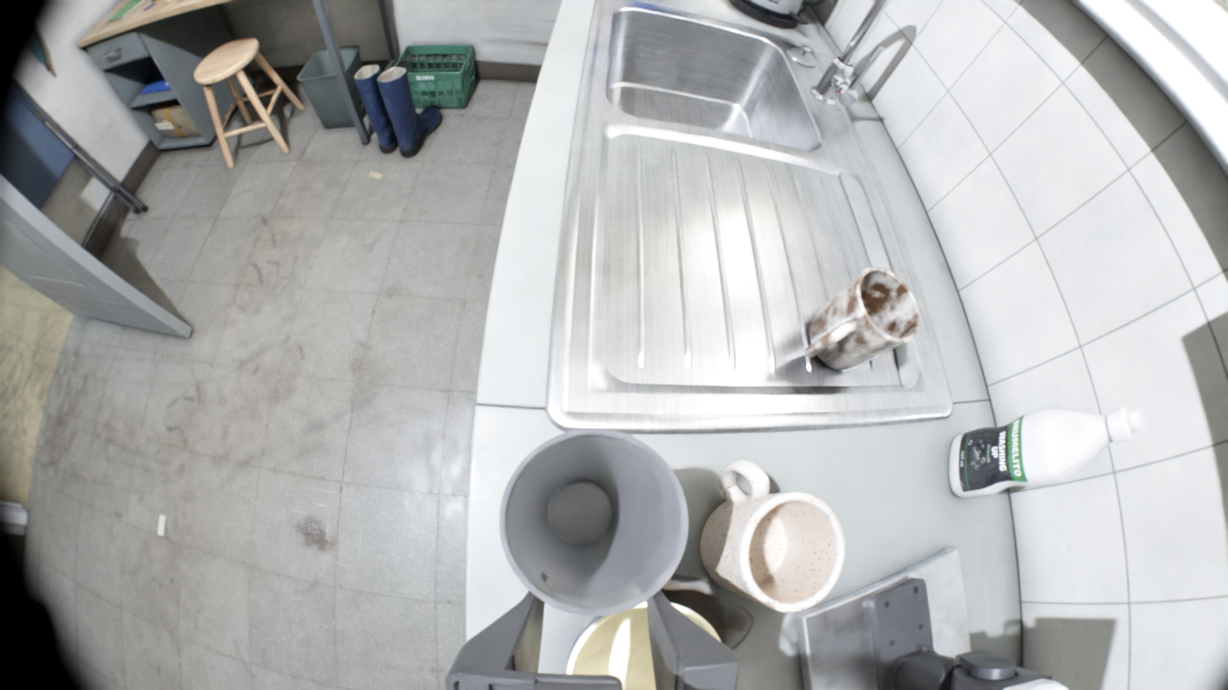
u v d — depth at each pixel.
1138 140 0.248
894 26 0.624
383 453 0.992
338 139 1.389
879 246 0.521
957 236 0.531
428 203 1.359
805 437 0.377
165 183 1.086
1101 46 0.264
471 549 0.273
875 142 0.645
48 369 0.614
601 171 0.458
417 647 0.793
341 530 0.870
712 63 0.775
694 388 0.374
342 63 1.072
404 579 0.866
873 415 0.400
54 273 0.469
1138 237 0.263
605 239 0.425
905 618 0.290
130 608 0.495
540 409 0.335
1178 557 0.174
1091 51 0.279
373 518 0.911
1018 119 0.406
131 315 0.740
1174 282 0.224
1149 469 0.231
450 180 1.422
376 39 1.408
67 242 0.410
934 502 0.376
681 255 0.435
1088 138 0.310
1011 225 0.435
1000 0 0.389
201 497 0.754
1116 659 0.193
